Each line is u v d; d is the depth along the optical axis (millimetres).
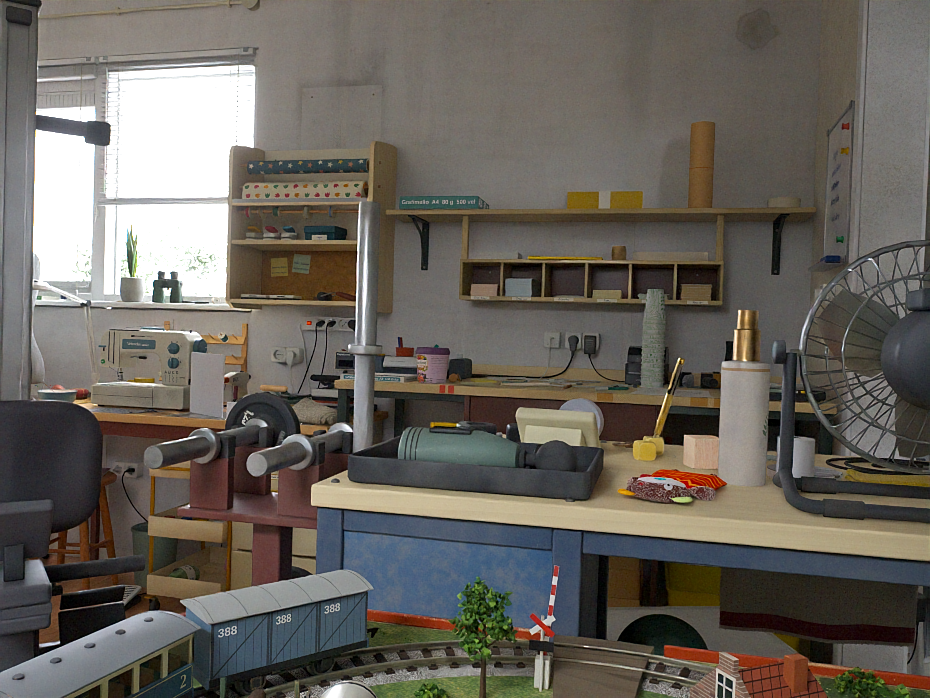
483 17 3115
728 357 2678
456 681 664
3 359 1436
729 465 942
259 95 3349
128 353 3071
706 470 1039
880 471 1062
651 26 2962
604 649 715
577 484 818
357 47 3242
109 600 1521
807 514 793
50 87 3714
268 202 3059
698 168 2744
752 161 2882
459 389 2483
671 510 791
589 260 2851
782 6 2852
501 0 3097
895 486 884
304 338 3311
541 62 3062
